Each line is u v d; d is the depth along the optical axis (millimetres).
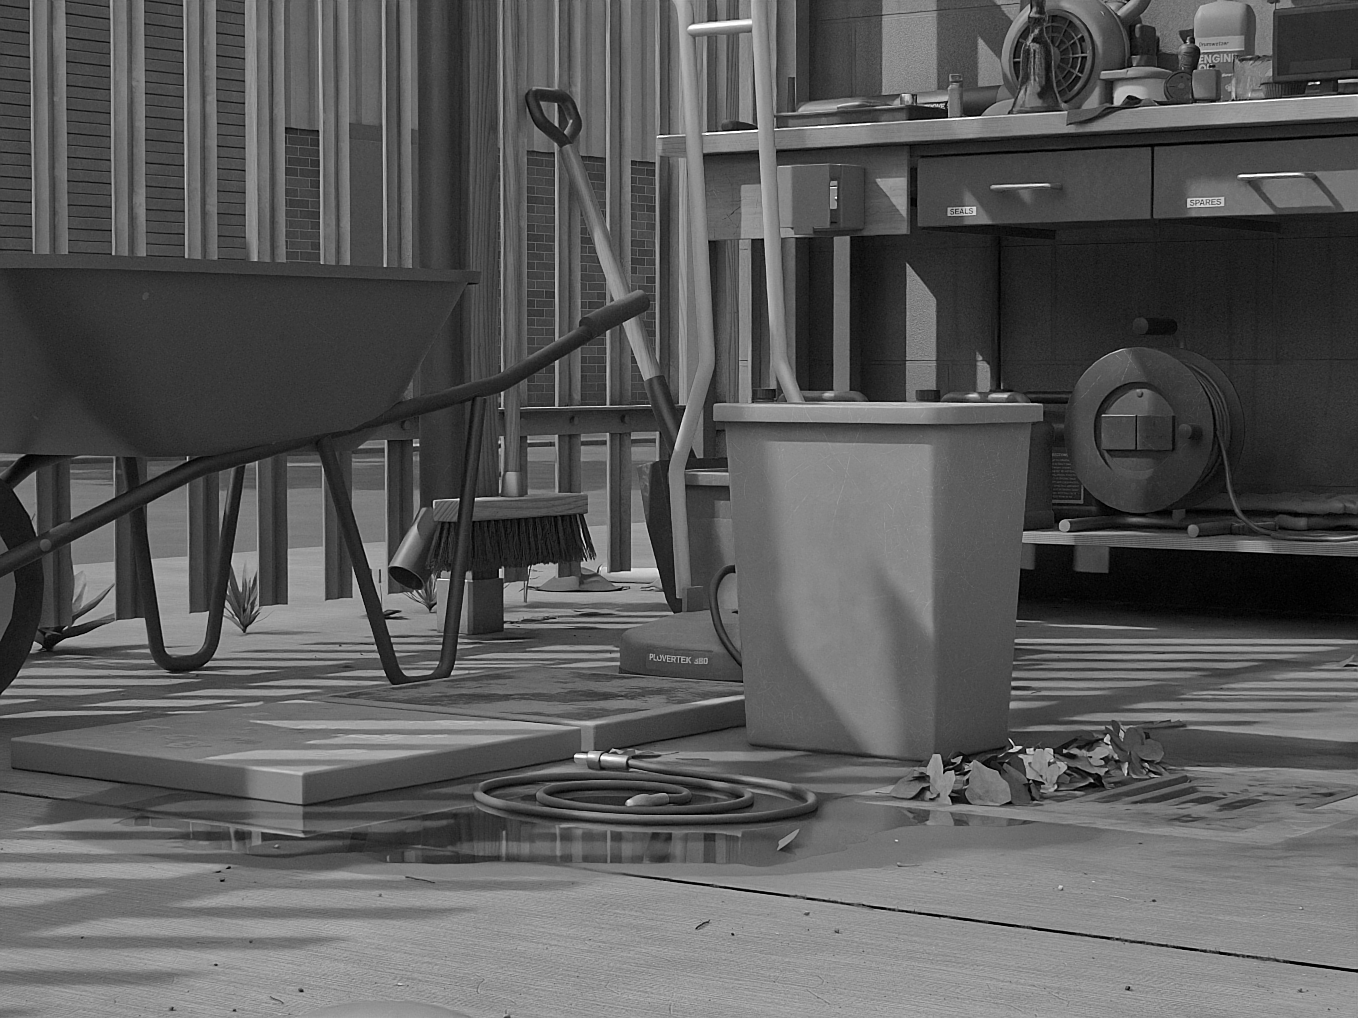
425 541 4622
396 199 4772
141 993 2018
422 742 3098
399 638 4643
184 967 2106
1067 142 4728
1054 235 5294
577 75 5152
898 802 2899
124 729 3209
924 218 4895
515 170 4655
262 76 4516
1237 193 4548
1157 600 5275
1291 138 4523
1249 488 5157
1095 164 4696
